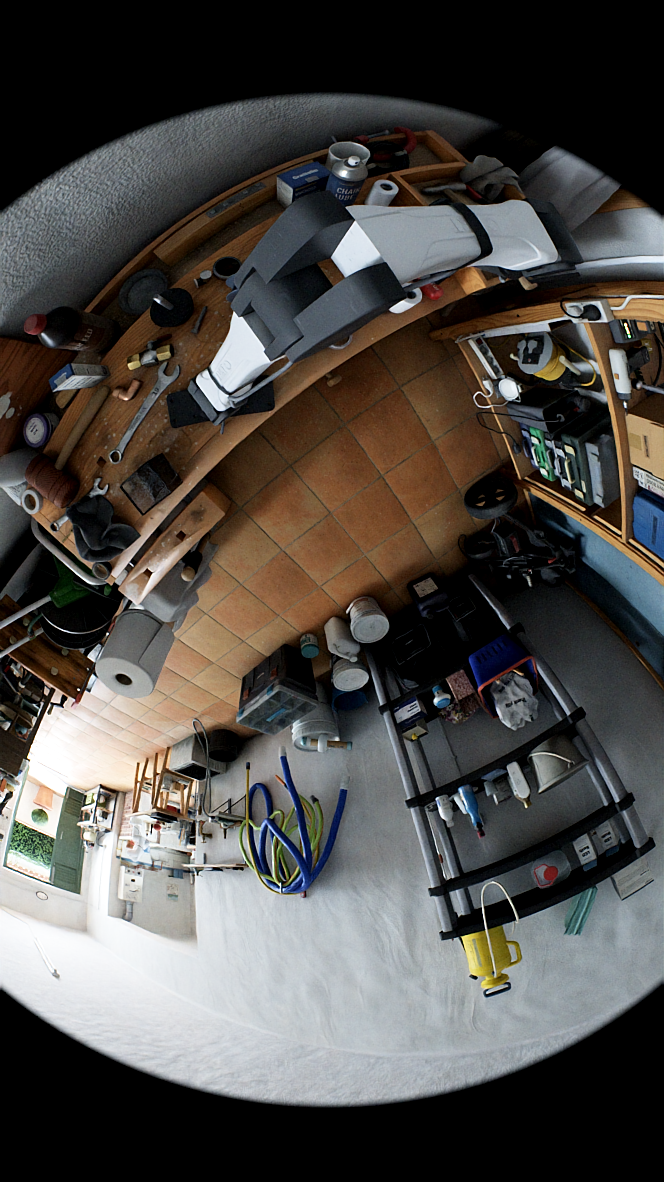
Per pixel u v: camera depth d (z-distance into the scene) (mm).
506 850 1026
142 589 680
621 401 454
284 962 1044
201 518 602
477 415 1233
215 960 1174
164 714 2402
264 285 135
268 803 2062
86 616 922
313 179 162
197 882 1861
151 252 244
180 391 431
